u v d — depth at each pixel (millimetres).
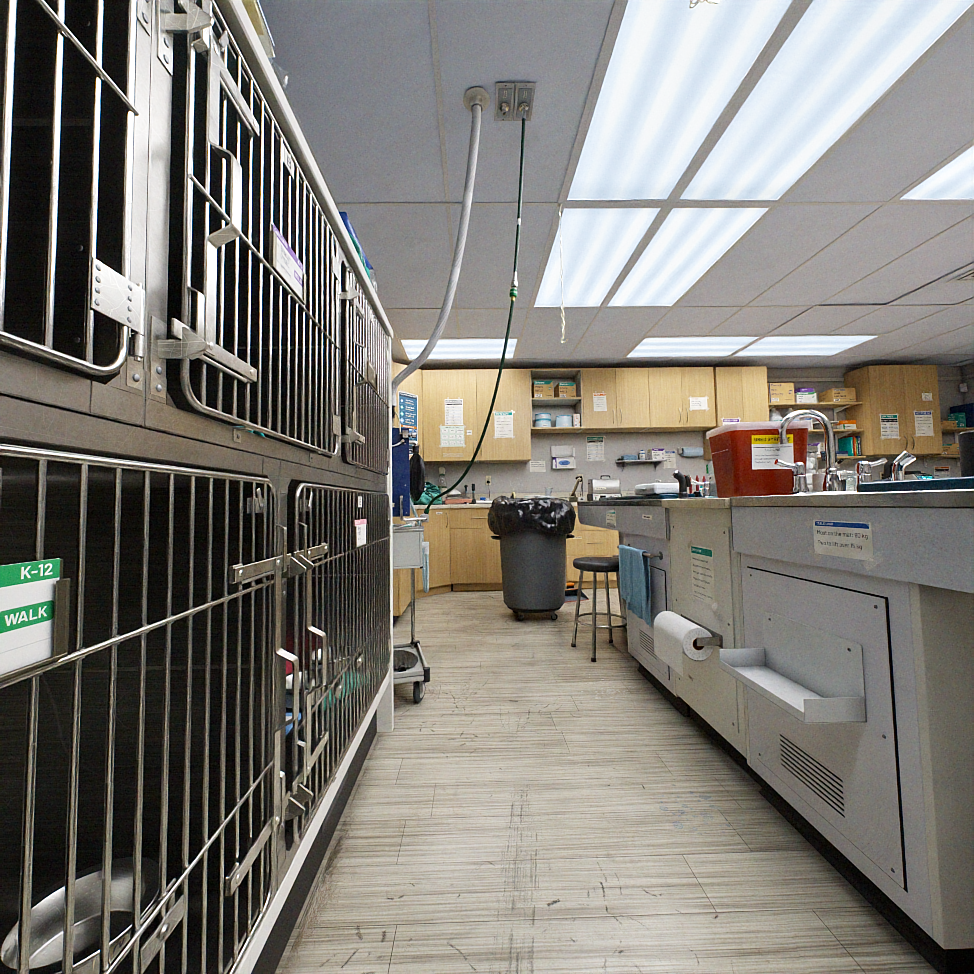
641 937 873
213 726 725
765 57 1550
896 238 2653
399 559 1914
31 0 455
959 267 3022
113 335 419
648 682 2106
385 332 1733
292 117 796
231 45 607
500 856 1080
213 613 734
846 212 2404
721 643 1416
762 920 904
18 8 455
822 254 2813
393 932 892
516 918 918
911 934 859
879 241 2681
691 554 1606
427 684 2128
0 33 453
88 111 450
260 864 649
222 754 555
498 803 1272
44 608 323
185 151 504
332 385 1016
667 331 4041
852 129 1858
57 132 343
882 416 4853
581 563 2497
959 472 5177
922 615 791
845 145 1947
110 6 436
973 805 775
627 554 2111
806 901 945
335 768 1002
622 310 3586
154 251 467
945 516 736
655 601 1934
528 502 3128
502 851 1096
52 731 719
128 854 711
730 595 1367
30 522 736
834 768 980
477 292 3238
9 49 308
